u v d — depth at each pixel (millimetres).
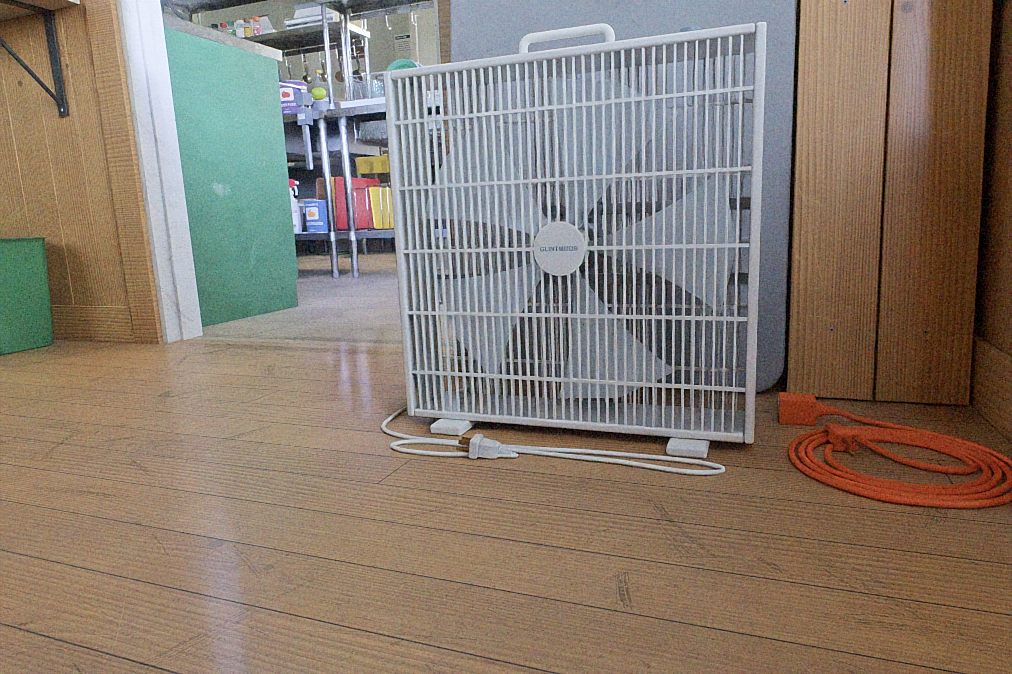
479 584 563
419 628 506
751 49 818
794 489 726
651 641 480
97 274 1848
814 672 442
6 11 1718
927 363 996
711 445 869
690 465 804
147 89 1715
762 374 1079
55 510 747
